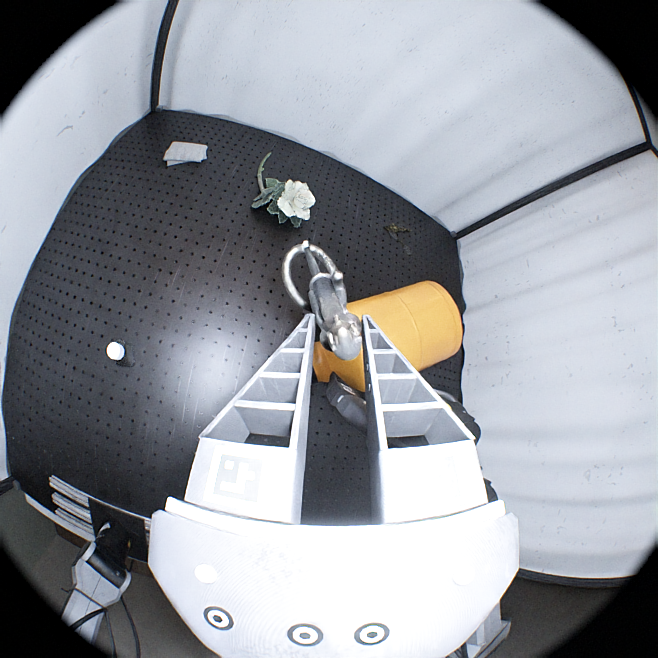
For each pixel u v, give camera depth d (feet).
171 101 1.235
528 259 1.794
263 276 1.562
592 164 0.835
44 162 0.402
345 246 1.900
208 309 1.360
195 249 1.370
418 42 0.708
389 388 0.303
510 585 2.360
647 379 0.518
